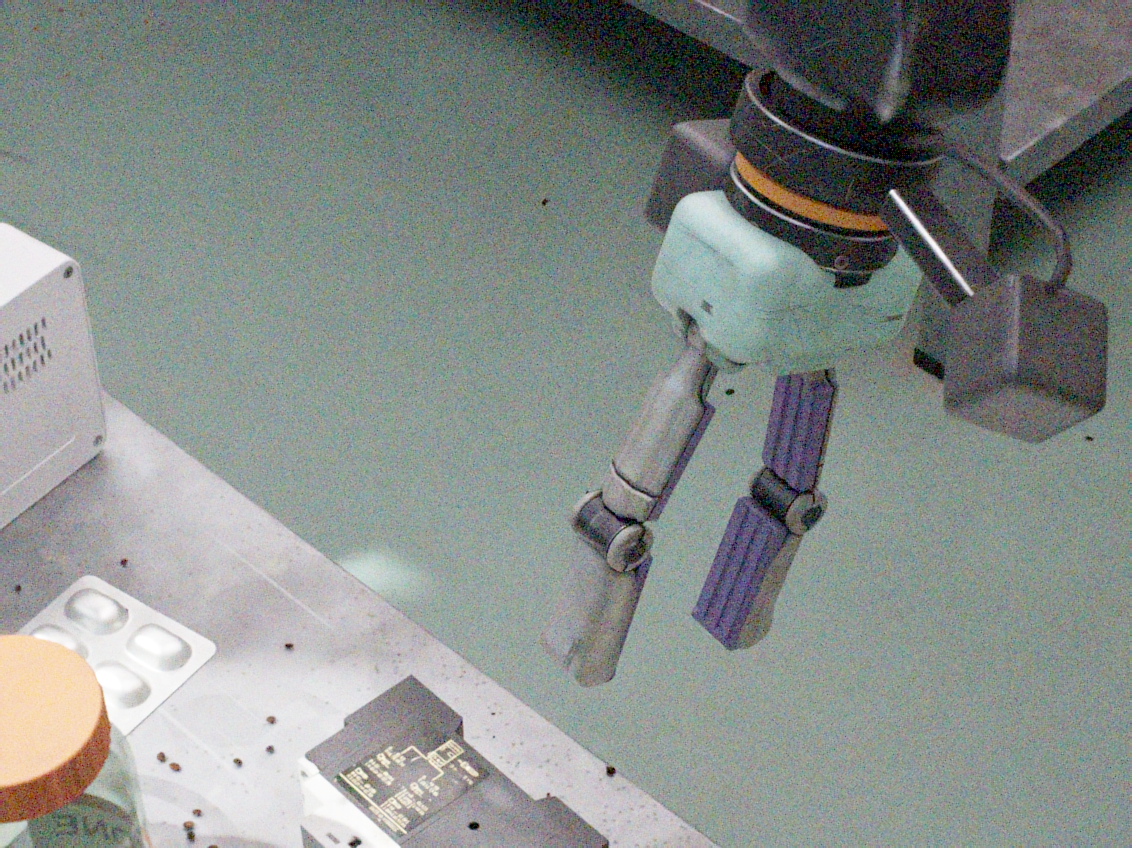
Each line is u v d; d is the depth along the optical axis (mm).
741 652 2101
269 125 2649
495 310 2425
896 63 514
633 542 572
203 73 2721
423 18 2794
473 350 2383
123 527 928
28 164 2604
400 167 2593
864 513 2220
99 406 945
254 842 821
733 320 544
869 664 2090
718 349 550
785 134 533
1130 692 2064
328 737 783
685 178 572
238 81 2709
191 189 2570
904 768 2008
